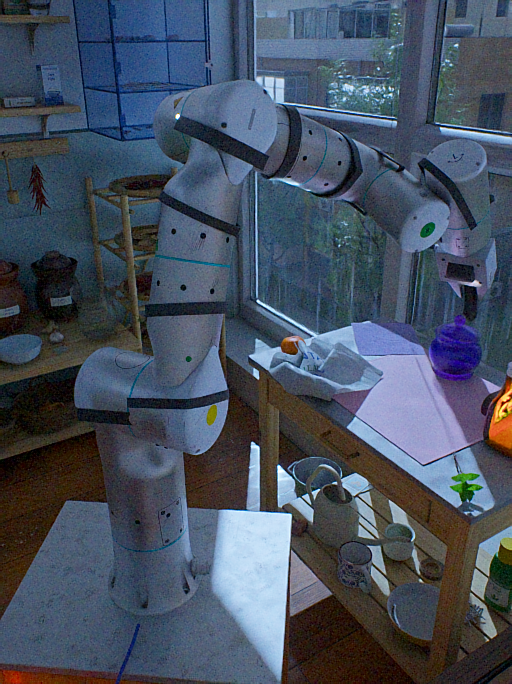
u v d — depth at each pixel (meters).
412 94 2.009
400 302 2.301
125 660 0.933
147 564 0.987
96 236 2.747
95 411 0.886
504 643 1.204
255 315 3.225
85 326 2.596
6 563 2.041
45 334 2.534
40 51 2.405
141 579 1.001
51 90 2.362
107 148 2.676
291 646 1.754
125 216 2.364
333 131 1.009
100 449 0.922
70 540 1.166
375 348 1.712
